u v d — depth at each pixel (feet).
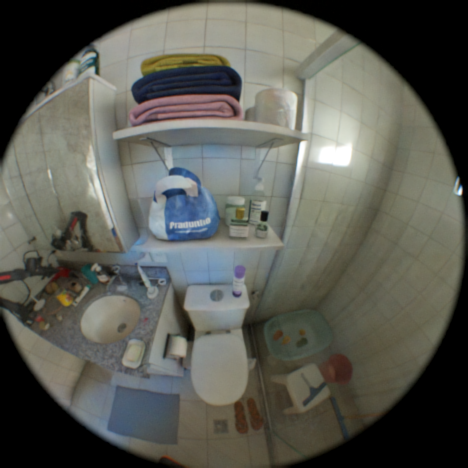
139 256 2.020
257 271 2.605
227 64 0.553
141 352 1.232
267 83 0.995
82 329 1.315
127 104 0.967
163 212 1.138
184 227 1.201
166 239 1.275
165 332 1.967
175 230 1.204
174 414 1.615
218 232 1.510
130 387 1.949
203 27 0.521
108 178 1.164
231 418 1.666
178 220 1.176
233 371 1.922
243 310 2.289
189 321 3.704
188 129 0.746
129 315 2.109
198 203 1.183
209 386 1.654
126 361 1.073
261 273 2.651
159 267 2.295
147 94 0.584
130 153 1.305
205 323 2.519
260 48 0.721
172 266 2.360
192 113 0.703
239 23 0.499
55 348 1.341
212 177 1.602
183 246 1.240
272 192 1.768
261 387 2.328
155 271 2.309
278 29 0.524
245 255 2.343
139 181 1.516
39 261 1.179
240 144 1.347
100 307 1.901
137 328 1.518
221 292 2.446
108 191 1.195
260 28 0.537
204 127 0.724
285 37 0.591
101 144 0.943
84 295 1.758
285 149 1.452
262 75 0.938
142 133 0.688
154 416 1.467
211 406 1.919
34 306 1.084
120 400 1.547
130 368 1.023
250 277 2.688
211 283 2.695
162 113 0.709
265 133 0.803
